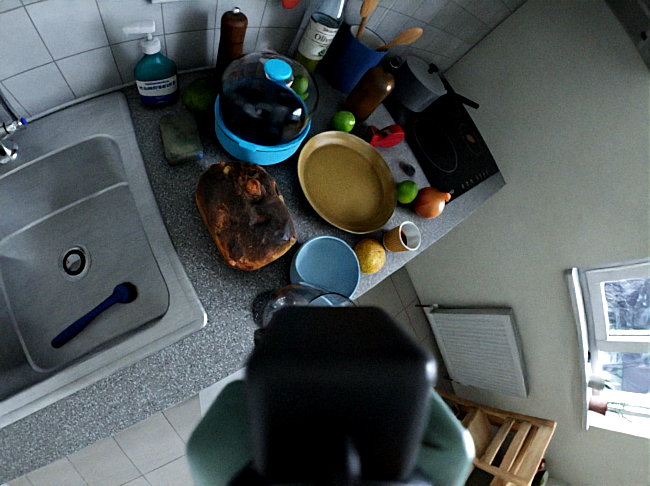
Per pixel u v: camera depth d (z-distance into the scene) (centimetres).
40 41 16.7
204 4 27.2
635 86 31.7
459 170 68.9
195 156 36.3
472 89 79.6
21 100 21.4
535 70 55.5
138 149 33.5
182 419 96.4
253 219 30.4
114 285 41.9
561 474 88.7
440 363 168.4
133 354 28.2
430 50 65.2
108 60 27.0
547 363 92.3
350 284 40.4
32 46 16.4
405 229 48.4
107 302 37.8
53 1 13.6
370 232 45.4
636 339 54.3
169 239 33.7
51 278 35.8
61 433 20.6
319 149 47.6
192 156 35.8
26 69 18.3
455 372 148.9
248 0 30.1
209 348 33.3
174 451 90.1
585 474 72.7
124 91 33.8
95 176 38.8
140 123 34.5
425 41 59.4
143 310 43.6
